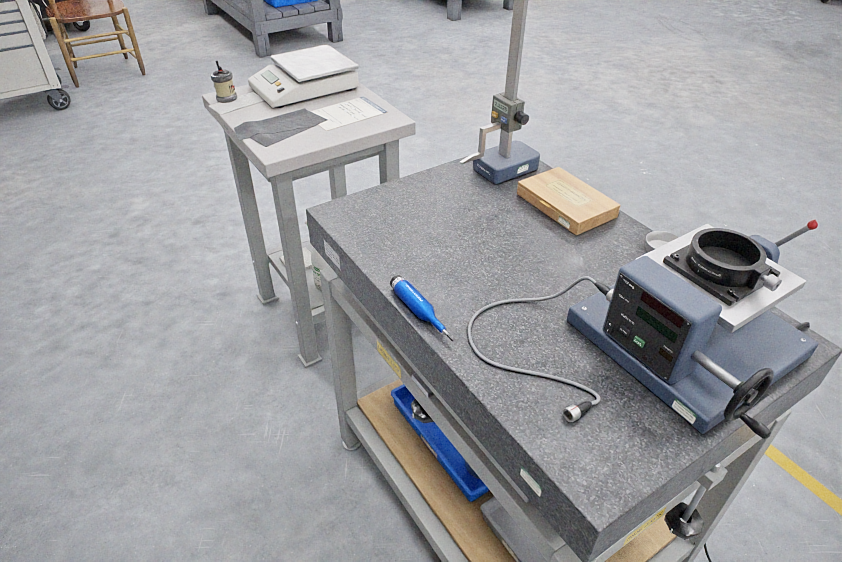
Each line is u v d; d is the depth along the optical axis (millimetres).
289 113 1825
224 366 2194
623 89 4137
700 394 938
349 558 1669
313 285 2207
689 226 2905
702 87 4180
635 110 3884
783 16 5416
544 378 1004
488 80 4225
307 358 2181
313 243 1418
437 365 1058
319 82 1888
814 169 3337
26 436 1957
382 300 1171
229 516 1758
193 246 2735
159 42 4713
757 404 968
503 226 1334
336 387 1760
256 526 1736
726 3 5696
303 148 1675
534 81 4222
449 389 1051
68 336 2298
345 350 1639
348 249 1264
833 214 3000
